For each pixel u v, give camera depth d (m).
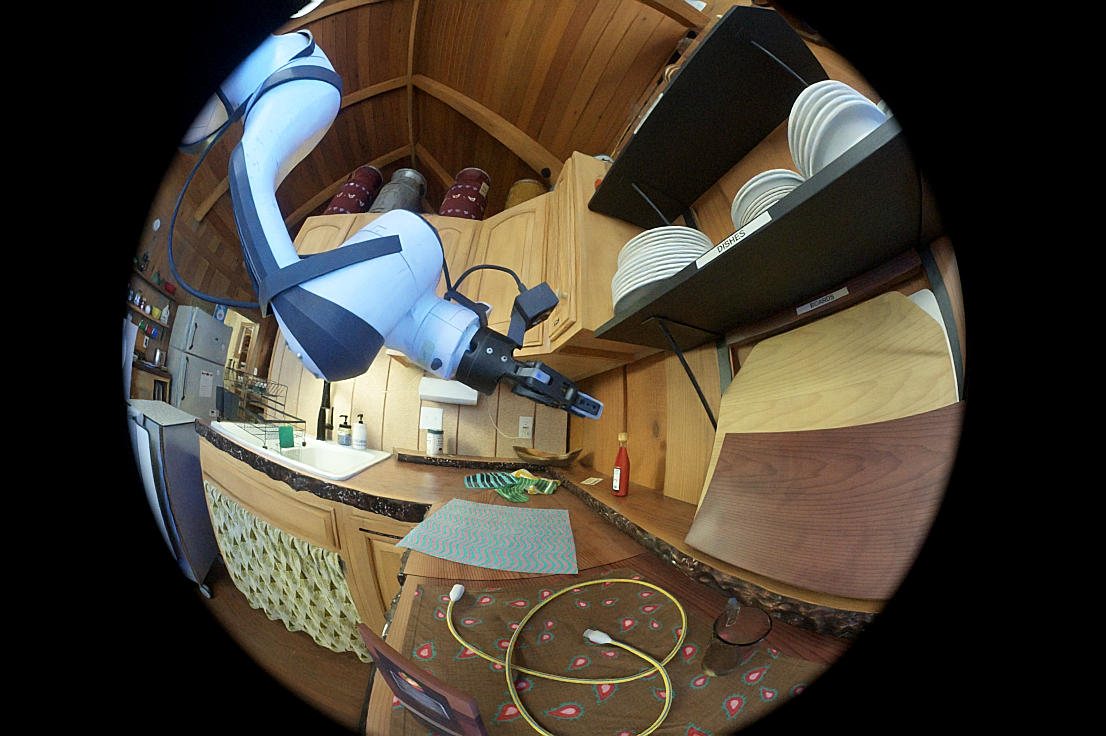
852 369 0.150
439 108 1.780
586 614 0.185
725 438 0.332
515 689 0.065
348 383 1.028
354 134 1.704
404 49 0.926
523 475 0.843
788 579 0.092
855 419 0.127
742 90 0.167
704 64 0.151
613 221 0.663
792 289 0.237
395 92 1.544
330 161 1.756
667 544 0.298
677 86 0.228
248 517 0.254
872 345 0.117
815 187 0.086
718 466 0.313
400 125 2.159
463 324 0.251
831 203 0.085
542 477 0.965
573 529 0.464
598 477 0.826
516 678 0.080
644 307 0.370
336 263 0.124
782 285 0.236
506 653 0.115
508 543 0.381
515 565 0.306
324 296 0.118
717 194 0.468
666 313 0.383
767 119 0.199
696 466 0.487
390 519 0.489
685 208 0.565
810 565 0.079
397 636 0.099
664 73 0.238
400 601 0.160
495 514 0.522
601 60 0.630
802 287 0.223
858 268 0.127
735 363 0.442
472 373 0.254
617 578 0.262
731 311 0.343
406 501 0.510
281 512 0.336
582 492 0.669
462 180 1.240
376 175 1.112
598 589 0.239
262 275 0.082
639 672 0.075
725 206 0.450
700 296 0.313
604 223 0.648
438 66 1.215
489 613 0.180
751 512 0.208
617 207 0.619
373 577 0.394
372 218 0.937
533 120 1.264
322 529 0.385
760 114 0.198
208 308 0.766
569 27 0.490
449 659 0.090
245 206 0.052
